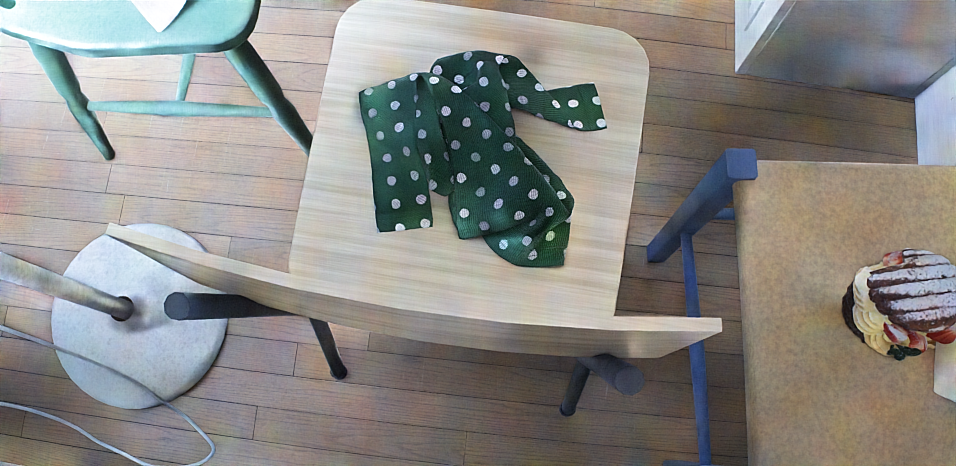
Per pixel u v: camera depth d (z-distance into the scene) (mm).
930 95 1299
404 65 887
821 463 784
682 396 1249
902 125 1346
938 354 796
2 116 1377
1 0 896
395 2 906
